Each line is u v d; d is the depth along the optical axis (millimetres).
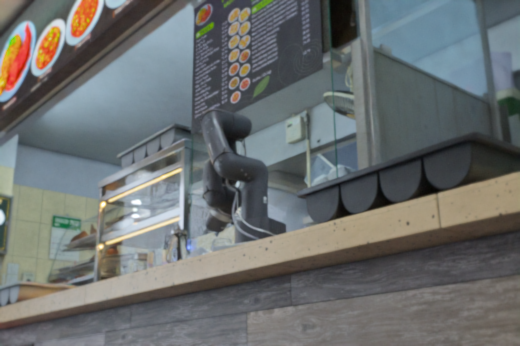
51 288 3120
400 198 1413
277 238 1693
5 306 3103
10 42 4267
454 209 1300
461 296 1409
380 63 2151
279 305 1845
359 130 2013
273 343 1834
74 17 3457
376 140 1993
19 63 4036
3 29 4457
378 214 1448
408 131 2159
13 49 4187
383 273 1583
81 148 5636
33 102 3866
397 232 1398
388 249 1517
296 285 1807
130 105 4785
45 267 5396
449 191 1318
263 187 1966
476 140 1297
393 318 1535
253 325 1915
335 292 1691
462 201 1290
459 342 1392
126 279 2260
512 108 3279
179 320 2212
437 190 1414
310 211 1636
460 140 1296
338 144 4666
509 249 1344
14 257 5251
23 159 5501
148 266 2220
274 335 1838
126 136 5376
